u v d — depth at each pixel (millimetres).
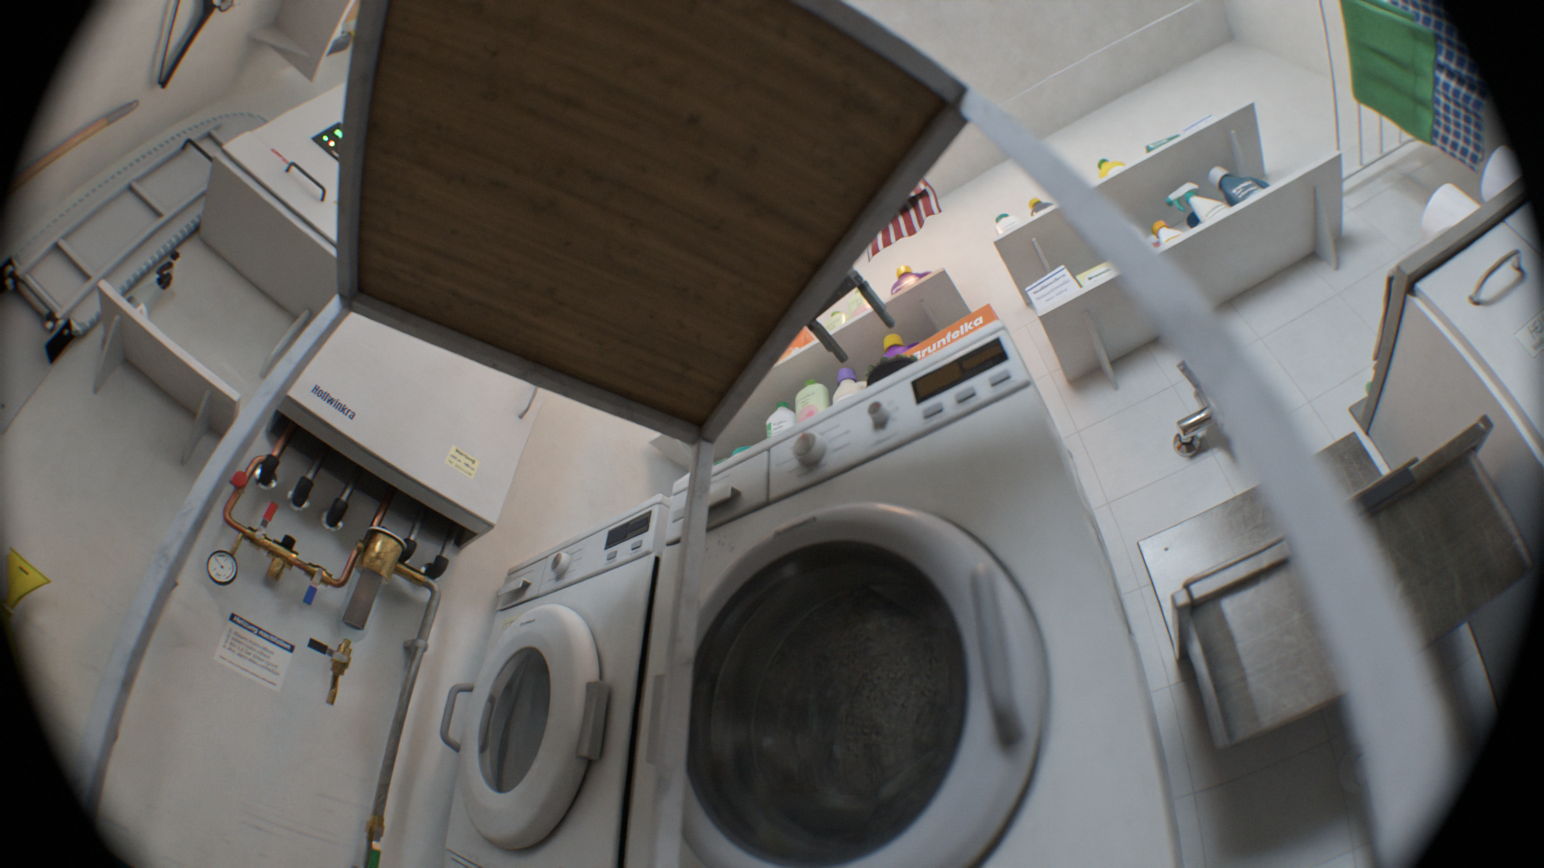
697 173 487
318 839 570
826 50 396
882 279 1945
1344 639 82
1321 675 328
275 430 864
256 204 757
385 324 591
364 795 697
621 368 680
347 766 703
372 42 341
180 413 683
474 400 1146
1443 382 347
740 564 628
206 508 338
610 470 1703
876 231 506
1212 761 557
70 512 415
